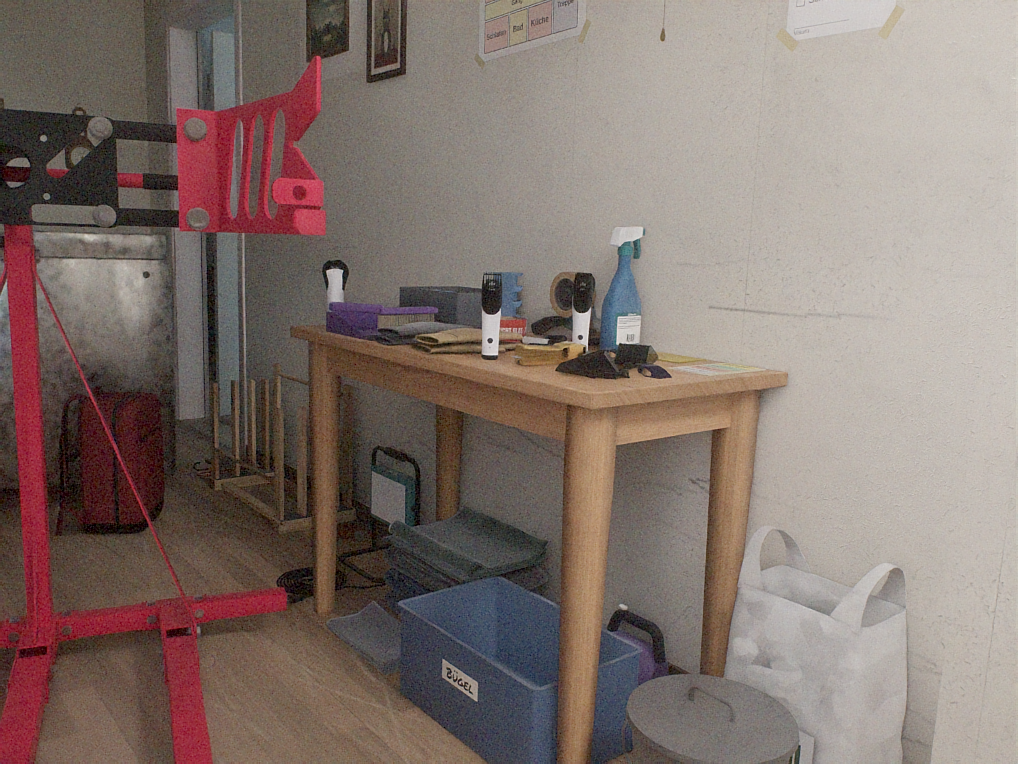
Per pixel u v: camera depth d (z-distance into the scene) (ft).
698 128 5.891
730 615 5.678
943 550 4.789
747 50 5.542
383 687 6.331
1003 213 4.421
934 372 4.756
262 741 5.602
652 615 6.563
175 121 14.354
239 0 11.726
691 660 6.290
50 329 10.268
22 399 5.864
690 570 6.235
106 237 10.485
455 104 8.064
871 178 4.957
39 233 10.147
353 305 6.485
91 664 6.517
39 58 14.196
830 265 5.198
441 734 5.753
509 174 7.518
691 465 6.156
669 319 6.217
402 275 9.017
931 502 4.822
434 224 8.483
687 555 6.247
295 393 11.301
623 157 6.453
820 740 4.669
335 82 9.843
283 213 4.790
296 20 10.494
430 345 5.709
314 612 7.556
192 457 12.635
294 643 6.967
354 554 8.916
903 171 4.810
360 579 8.324
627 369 5.298
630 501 6.657
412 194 8.754
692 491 6.167
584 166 6.784
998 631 4.591
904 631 4.746
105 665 6.509
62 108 14.509
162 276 10.831
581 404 4.467
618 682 5.424
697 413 5.226
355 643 6.881
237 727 5.751
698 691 4.669
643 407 4.920
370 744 5.610
